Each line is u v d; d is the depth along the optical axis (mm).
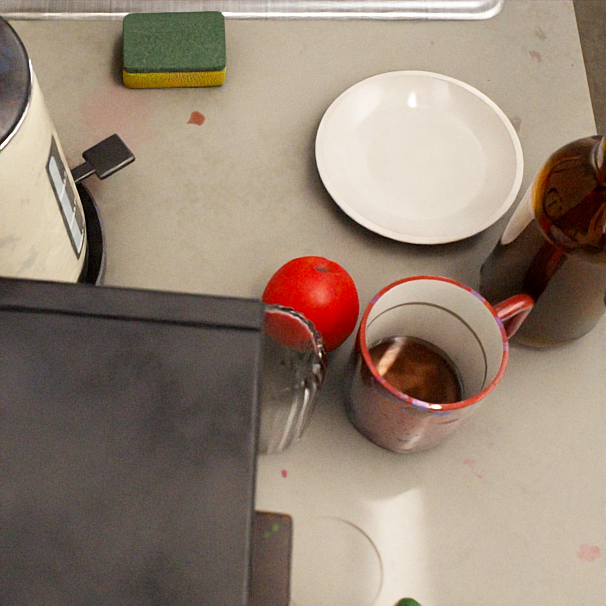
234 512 374
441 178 776
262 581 390
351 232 771
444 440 687
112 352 404
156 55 821
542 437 696
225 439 386
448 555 668
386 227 751
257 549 396
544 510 676
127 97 837
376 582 664
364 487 691
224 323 406
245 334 403
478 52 831
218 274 765
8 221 620
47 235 662
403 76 803
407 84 803
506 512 677
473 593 657
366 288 751
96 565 370
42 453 388
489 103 786
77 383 399
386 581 664
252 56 845
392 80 804
